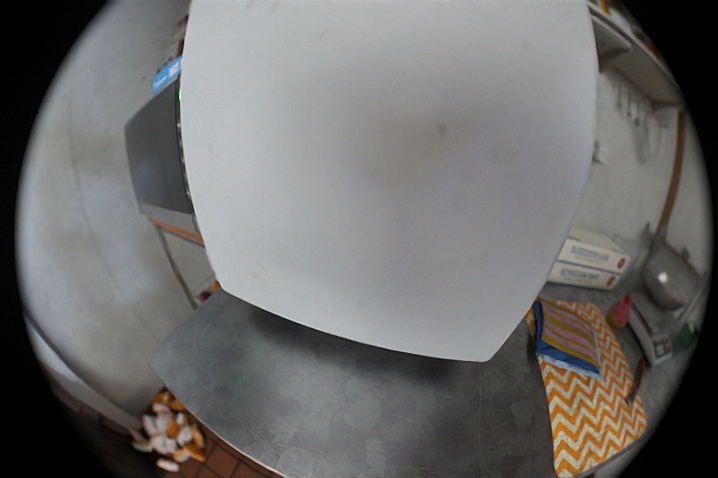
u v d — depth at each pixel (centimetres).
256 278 21.0
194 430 45.1
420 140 10.6
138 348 51.7
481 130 9.3
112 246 43.3
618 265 26.3
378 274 15.8
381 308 17.5
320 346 25.4
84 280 27.9
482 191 10.9
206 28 8.7
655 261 30.7
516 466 8.4
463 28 6.6
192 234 40.7
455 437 13.9
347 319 19.5
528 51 5.9
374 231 14.2
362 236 14.6
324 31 8.5
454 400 18.2
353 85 10.0
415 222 13.1
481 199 11.1
